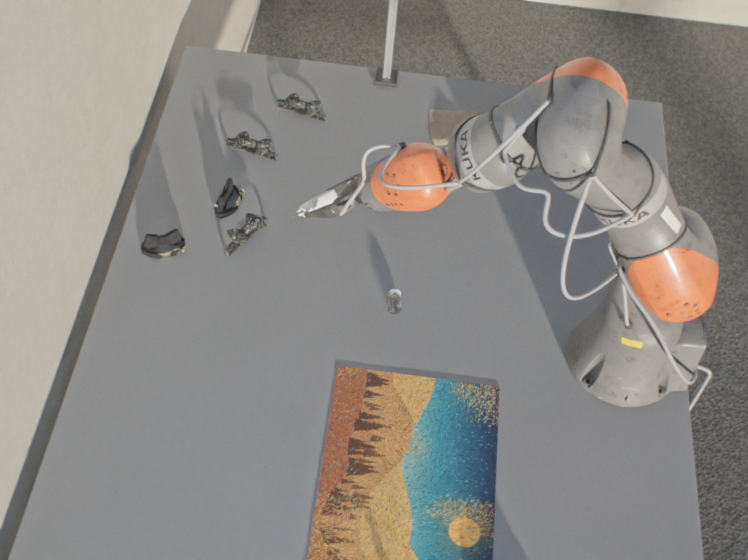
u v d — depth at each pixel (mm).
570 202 2484
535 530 1957
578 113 1567
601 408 2132
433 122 2625
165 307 2224
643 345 2018
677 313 1845
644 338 2011
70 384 2092
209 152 2515
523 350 2210
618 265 1915
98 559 1872
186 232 2356
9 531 1964
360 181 1983
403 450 2042
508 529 1955
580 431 2096
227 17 3504
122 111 2375
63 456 1993
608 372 2099
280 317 2225
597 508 1993
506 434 2081
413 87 2703
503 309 2274
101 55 2166
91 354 2139
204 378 2120
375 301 2267
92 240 2266
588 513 1985
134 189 2568
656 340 2013
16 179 1777
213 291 2258
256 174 2479
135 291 2245
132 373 2117
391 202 1925
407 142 2577
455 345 2207
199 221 2378
